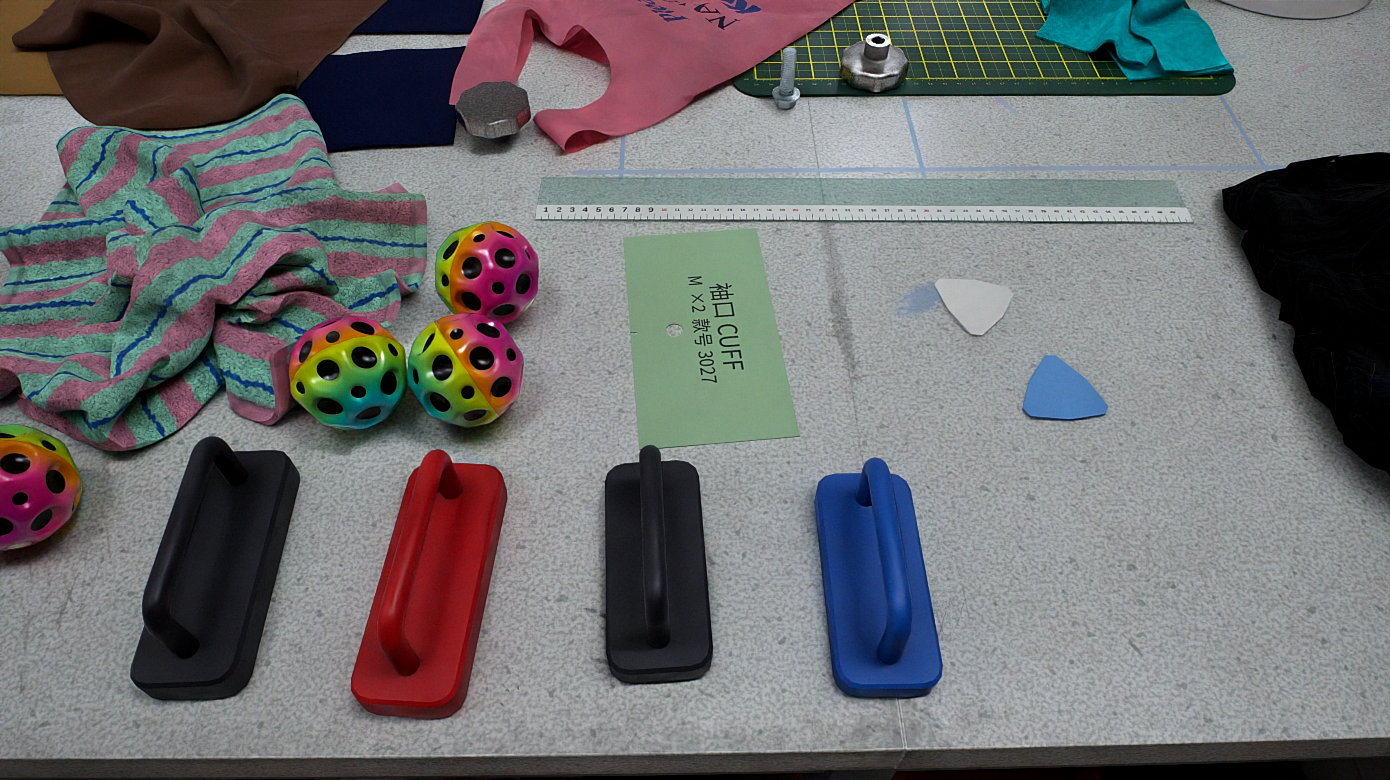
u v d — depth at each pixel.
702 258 0.662
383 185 0.714
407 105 0.772
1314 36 0.850
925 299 0.638
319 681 0.472
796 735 0.456
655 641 0.460
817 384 0.593
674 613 0.479
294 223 0.625
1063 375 0.591
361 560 0.515
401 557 0.442
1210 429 0.571
